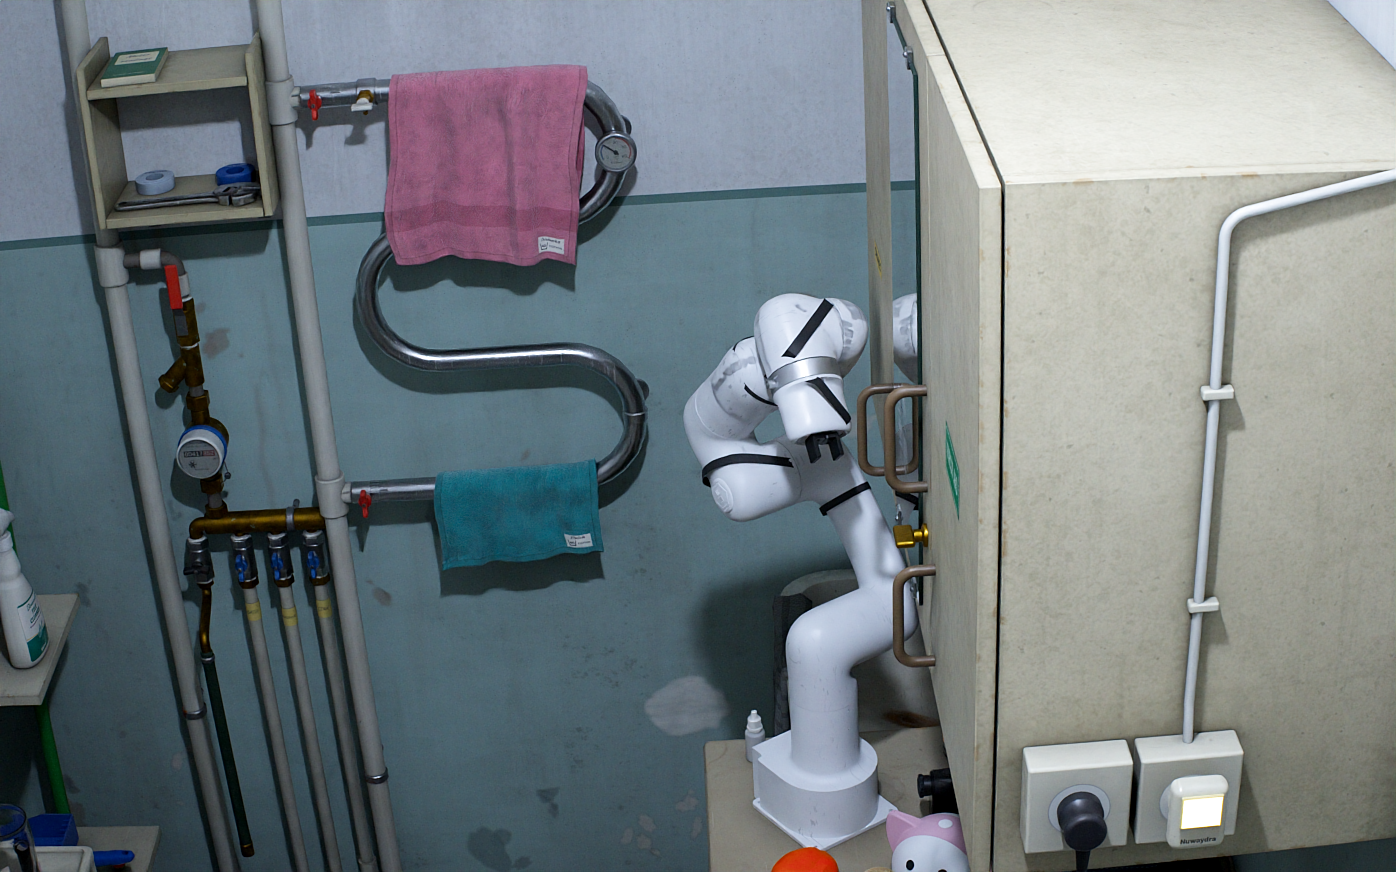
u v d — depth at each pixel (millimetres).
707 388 2515
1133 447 1595
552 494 3163
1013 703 1692
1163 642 1672
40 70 2944
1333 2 1866
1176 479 1608
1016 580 1642
